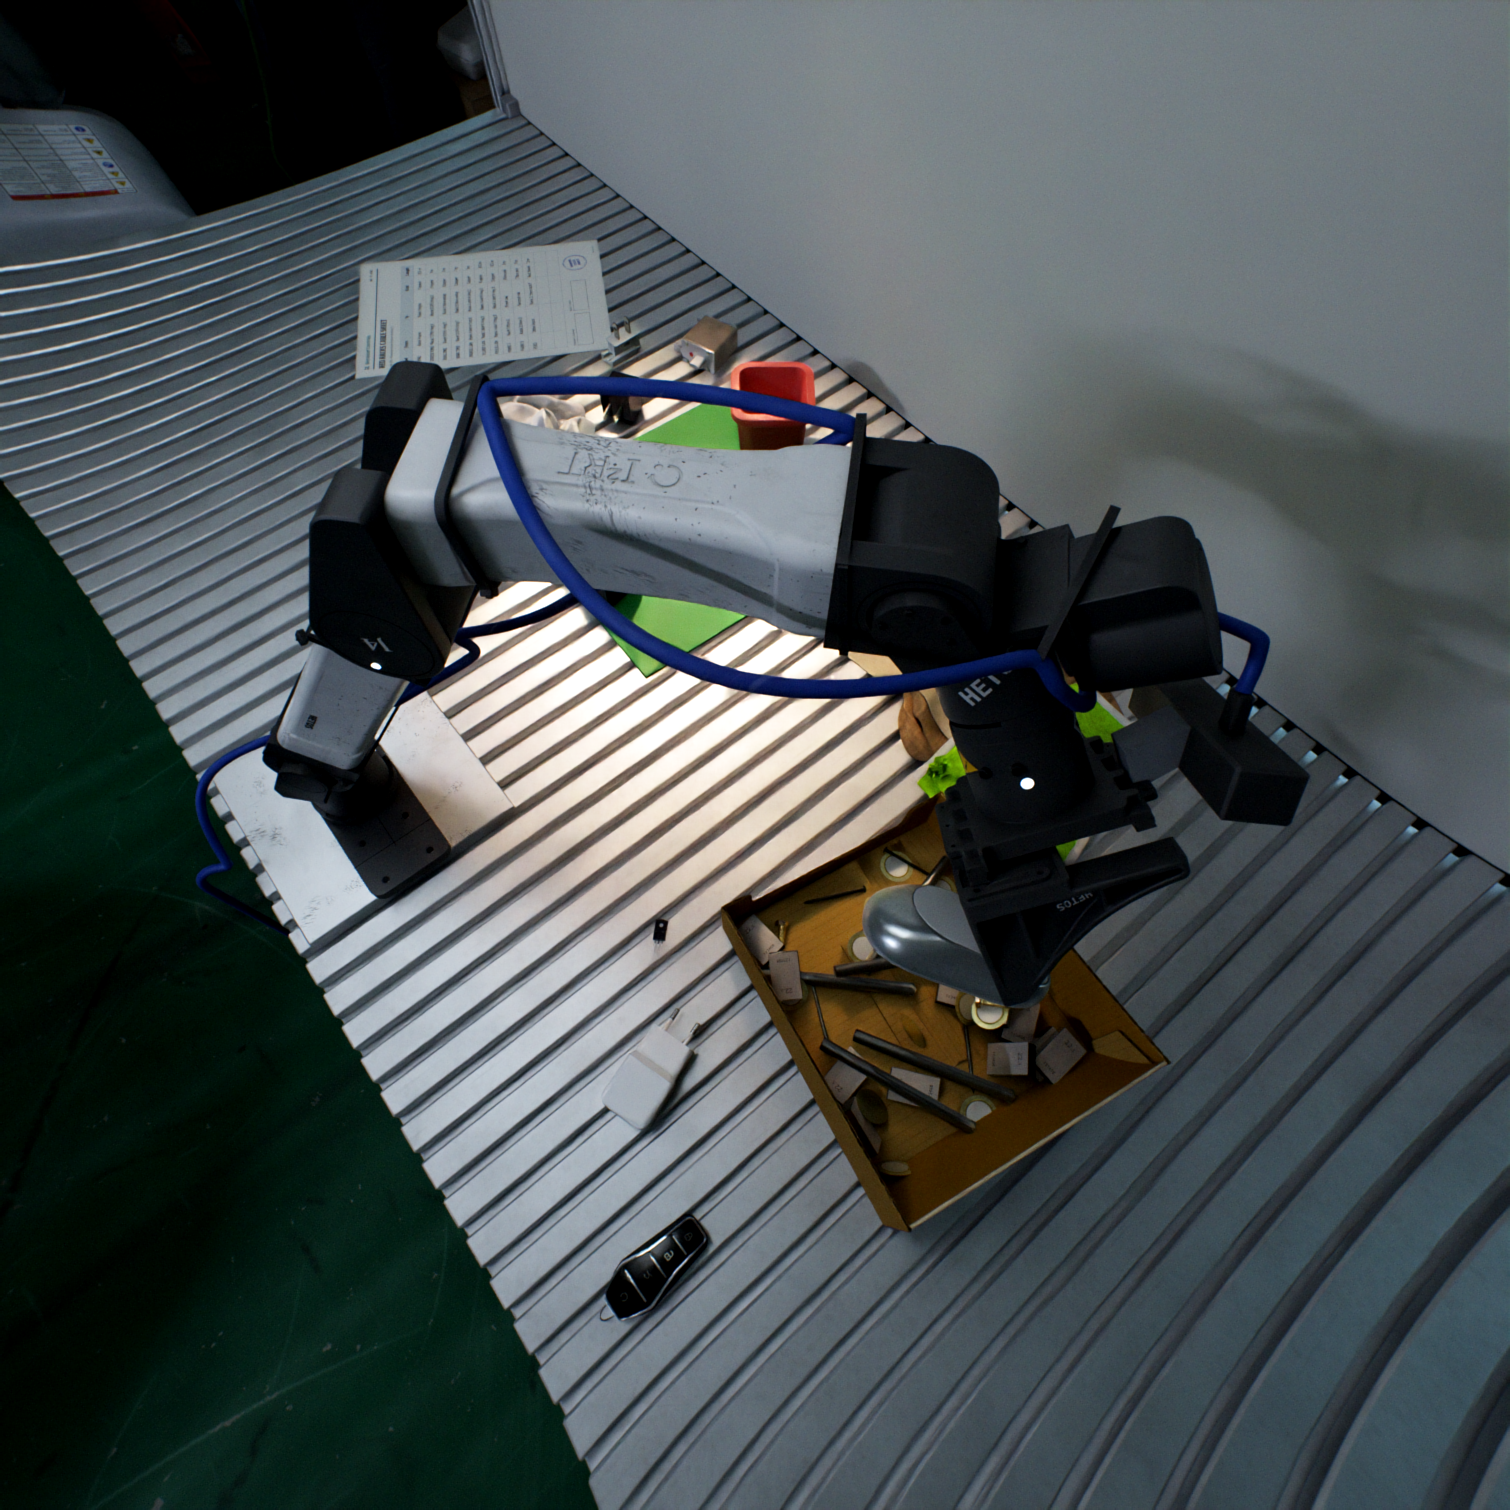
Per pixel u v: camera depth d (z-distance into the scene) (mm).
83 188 1749
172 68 2577
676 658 309
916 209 778
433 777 746
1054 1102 585
